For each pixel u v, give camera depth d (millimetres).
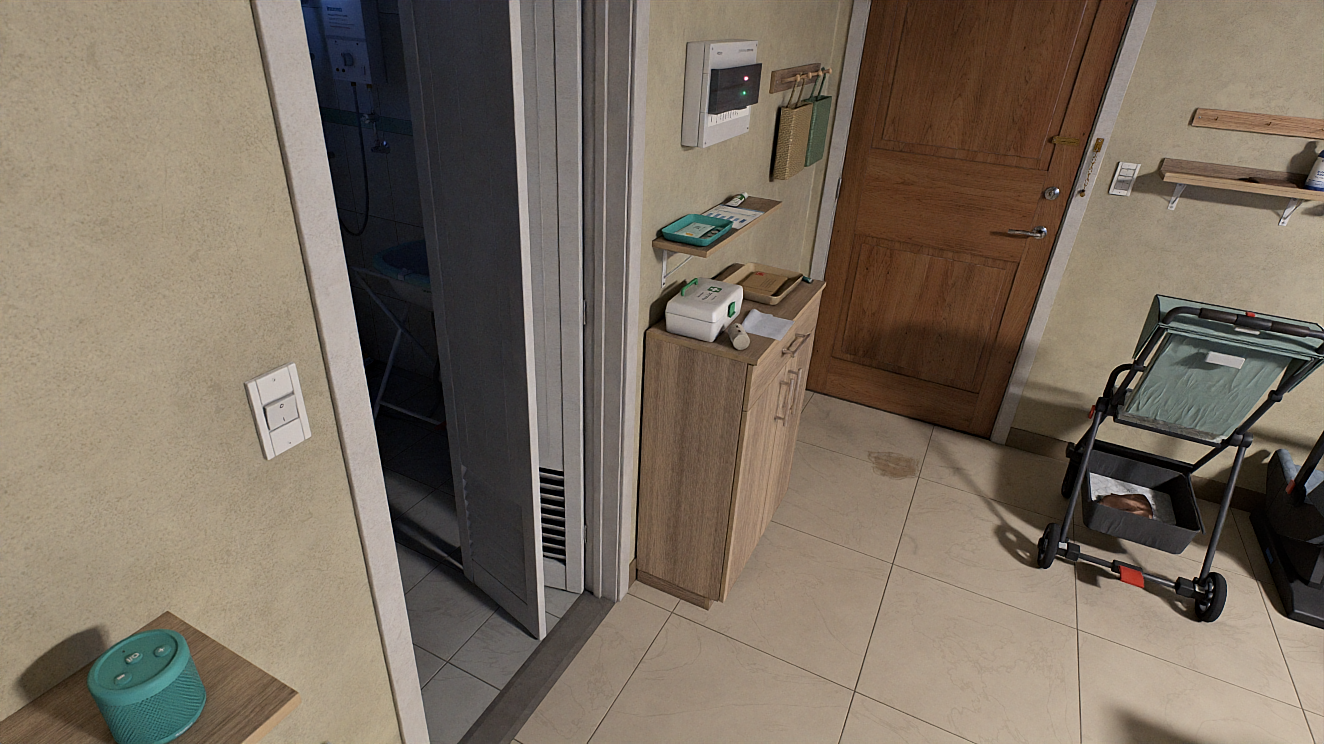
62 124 651
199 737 728
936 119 2839
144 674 692
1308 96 2306
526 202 1499
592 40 1530
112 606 808
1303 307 2538
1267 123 2369
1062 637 2254
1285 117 2344
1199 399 2233
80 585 770
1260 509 2805
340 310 976
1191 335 2059
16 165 628
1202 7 2336
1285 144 2380
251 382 886
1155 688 2099
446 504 2682
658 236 1868
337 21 2761
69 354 704
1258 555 2654
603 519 2150
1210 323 2049
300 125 852
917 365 3296
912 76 2815
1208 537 2733
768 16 2174
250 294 862
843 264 3259
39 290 668
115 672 692
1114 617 2341
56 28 629
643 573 2350
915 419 3412
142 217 732
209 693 773
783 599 2339
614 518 2125
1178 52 2410
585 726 1899
